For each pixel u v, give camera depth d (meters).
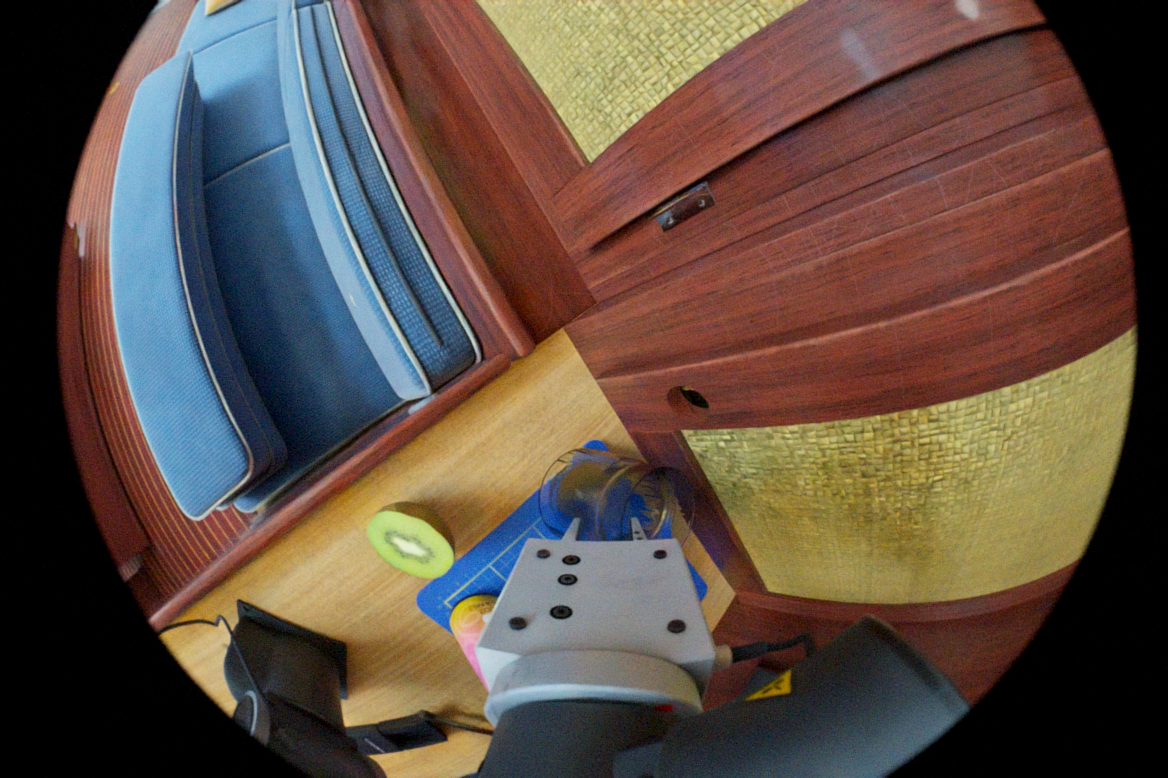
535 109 0.239
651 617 0.083
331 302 0.552
